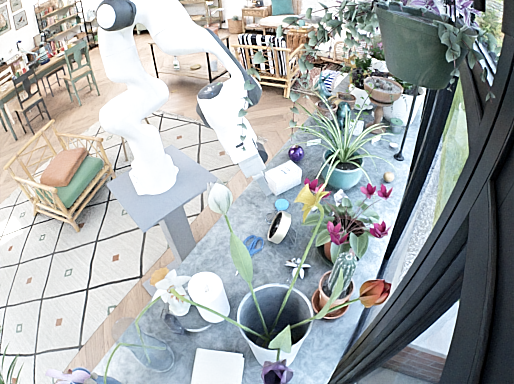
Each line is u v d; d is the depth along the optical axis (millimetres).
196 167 1155
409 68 302
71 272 1746
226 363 603
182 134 2848
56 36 5298
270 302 555
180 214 1215
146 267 1801
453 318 1018
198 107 763
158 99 883
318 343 643
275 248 847
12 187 2439
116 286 1692
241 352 635
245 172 783
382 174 1052
